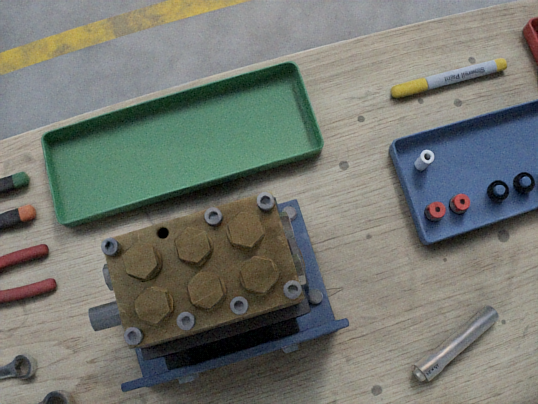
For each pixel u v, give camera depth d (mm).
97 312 552
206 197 653
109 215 640
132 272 425
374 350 619
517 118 673
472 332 603
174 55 1664
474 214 648
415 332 623
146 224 646
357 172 660
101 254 639
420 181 655
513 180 648
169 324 429
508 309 628
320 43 1674
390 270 637
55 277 633
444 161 661
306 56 690
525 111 675
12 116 1623
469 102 680
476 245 643
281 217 460
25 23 1688
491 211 649
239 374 613
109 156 659
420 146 664
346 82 683
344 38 1678
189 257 428
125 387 507
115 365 613
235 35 1678
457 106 678
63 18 1691
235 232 432
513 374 613
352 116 674
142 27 1683
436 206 632
